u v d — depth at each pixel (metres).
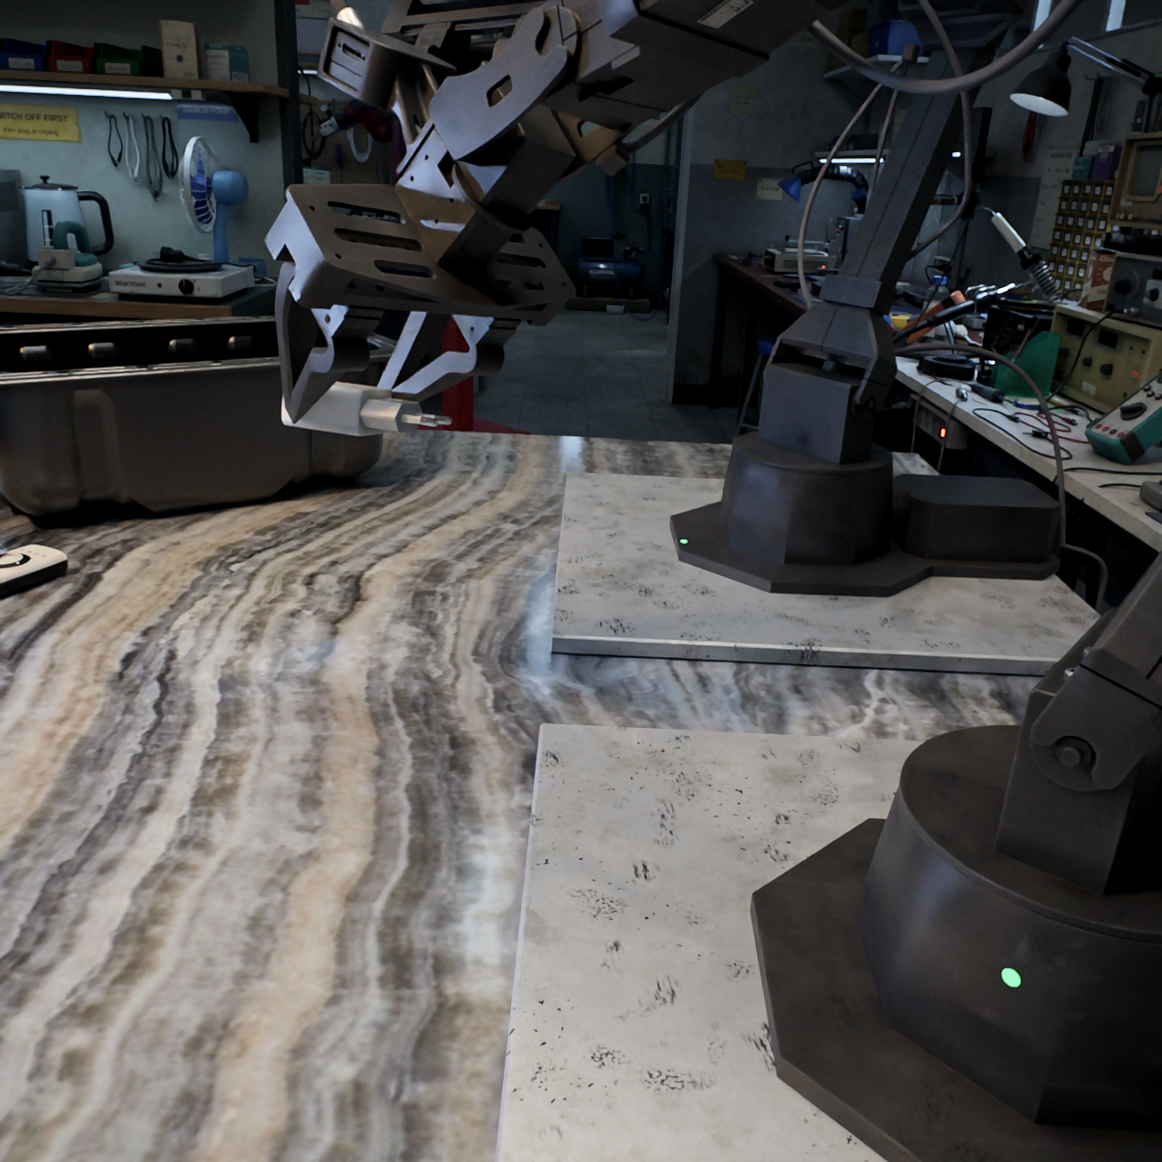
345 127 4.678
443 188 0.445
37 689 0.605
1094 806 0.314
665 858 0.462
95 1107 0.346
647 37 0.352
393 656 0.666
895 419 4.602
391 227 0.447
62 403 0.808
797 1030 0.361
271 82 2.793
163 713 0.586
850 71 4.715
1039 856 0.329
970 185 0.746
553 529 0.911
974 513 0.804
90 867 0.459
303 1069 0.364
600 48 0.375
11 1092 0.350
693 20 0.347
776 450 0.814
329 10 4.983
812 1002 0.373
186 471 0.880
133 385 0.833
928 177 0.771
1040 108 2.444
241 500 0.924
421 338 0.535
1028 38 0.310
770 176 5.280
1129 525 1.393
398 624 0.712
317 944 0.421
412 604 0.745
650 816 0.492
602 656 0.680
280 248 0.423
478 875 0.467
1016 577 0.808
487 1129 0.345
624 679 0.651
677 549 0.825
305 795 0.518
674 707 0.620
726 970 0.399
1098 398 2.036
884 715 0.623
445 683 0.635
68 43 2.650
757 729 0.600
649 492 0.981
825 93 5.144
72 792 0.511
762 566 0.785
